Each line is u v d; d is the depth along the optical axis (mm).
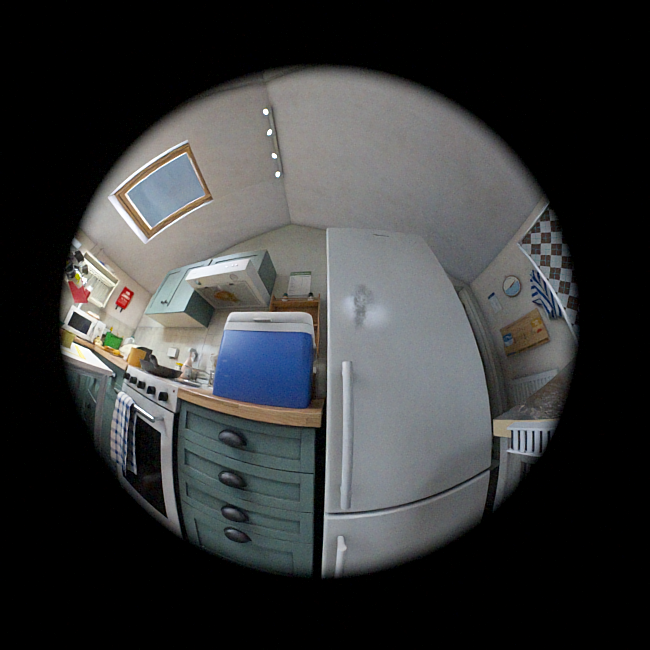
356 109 452
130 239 804
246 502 213
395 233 636
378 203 1183
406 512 154
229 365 449
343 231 642
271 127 715
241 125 595
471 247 960
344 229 652
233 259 1126
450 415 267
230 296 1066
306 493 239
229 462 276
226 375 433
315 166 1073
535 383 384
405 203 1043
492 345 919
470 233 870
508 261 689
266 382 428
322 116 574
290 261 1500
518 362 617
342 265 524
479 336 1059
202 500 192
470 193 606
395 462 235
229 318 533
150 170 498
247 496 224
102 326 610
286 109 540
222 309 1263
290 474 269
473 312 1148
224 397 401
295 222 1884
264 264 1110
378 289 465
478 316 1079
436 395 300
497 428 116
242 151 848
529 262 470
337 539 128
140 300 1306
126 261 923
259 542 131
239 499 215
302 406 403
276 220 1786
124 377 339
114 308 882
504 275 766
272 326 512
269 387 421
